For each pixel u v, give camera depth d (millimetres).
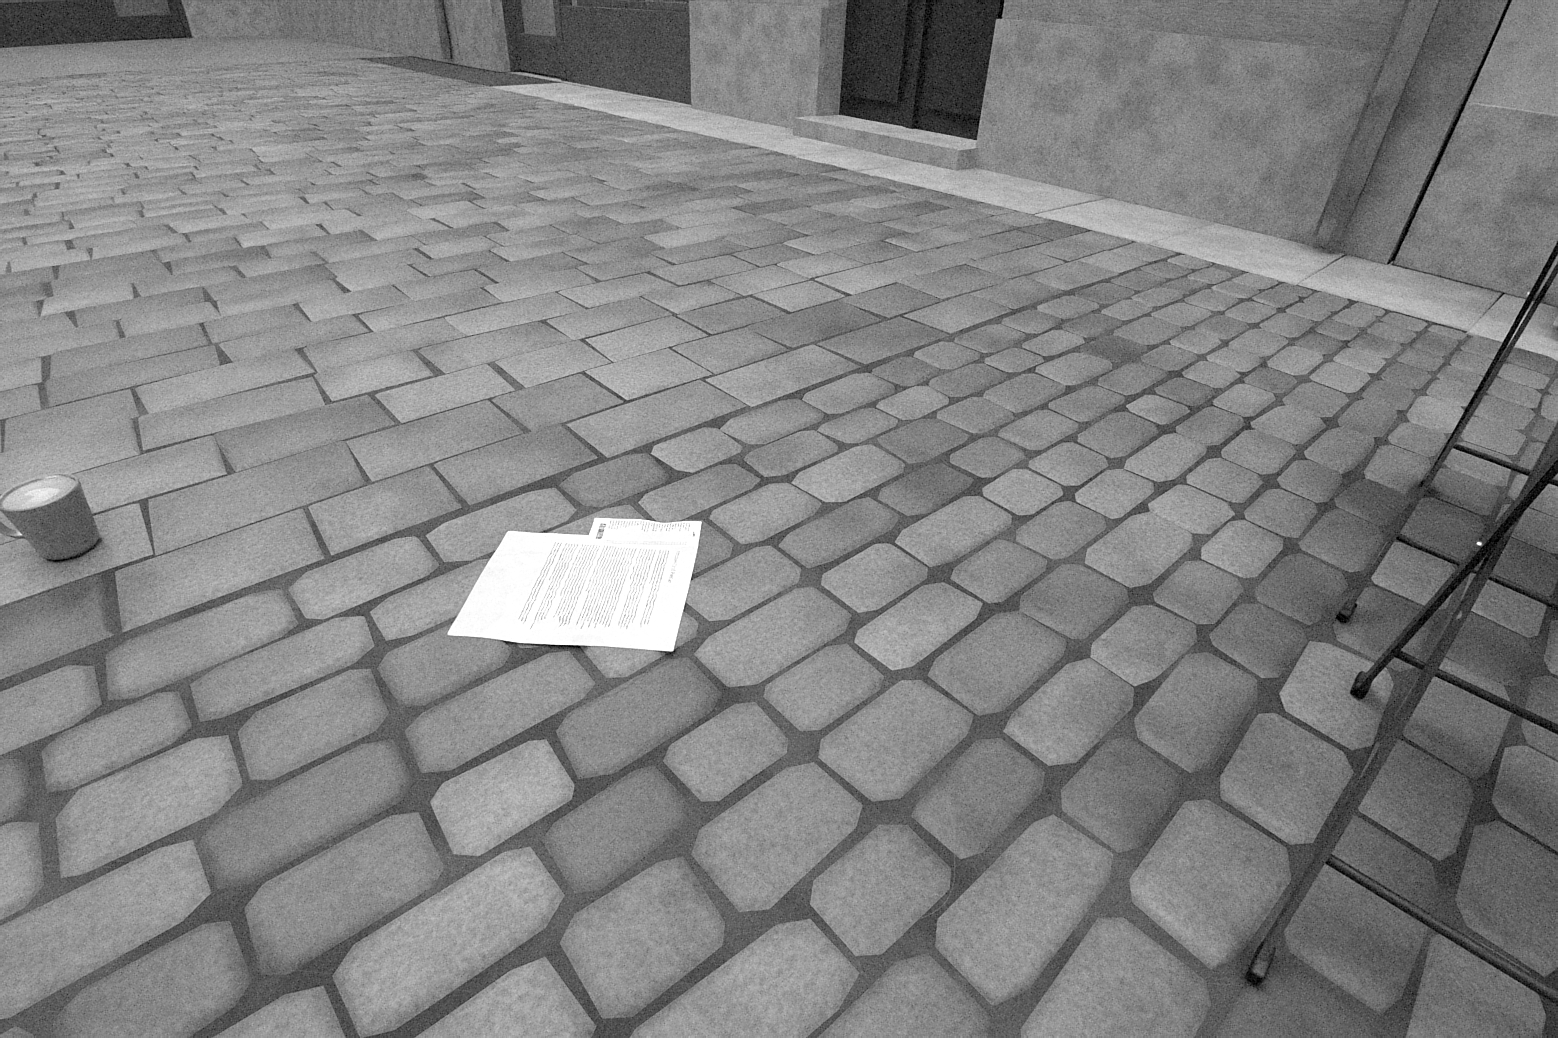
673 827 708
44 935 590
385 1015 562
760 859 684
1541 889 671
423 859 670
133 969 575
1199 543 1126
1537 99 2101
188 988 566
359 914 625
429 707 818
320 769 739
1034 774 771
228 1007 562
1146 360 1697
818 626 937
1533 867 690
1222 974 615
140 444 1244
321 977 587
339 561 1005
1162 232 2689
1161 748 805
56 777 711
